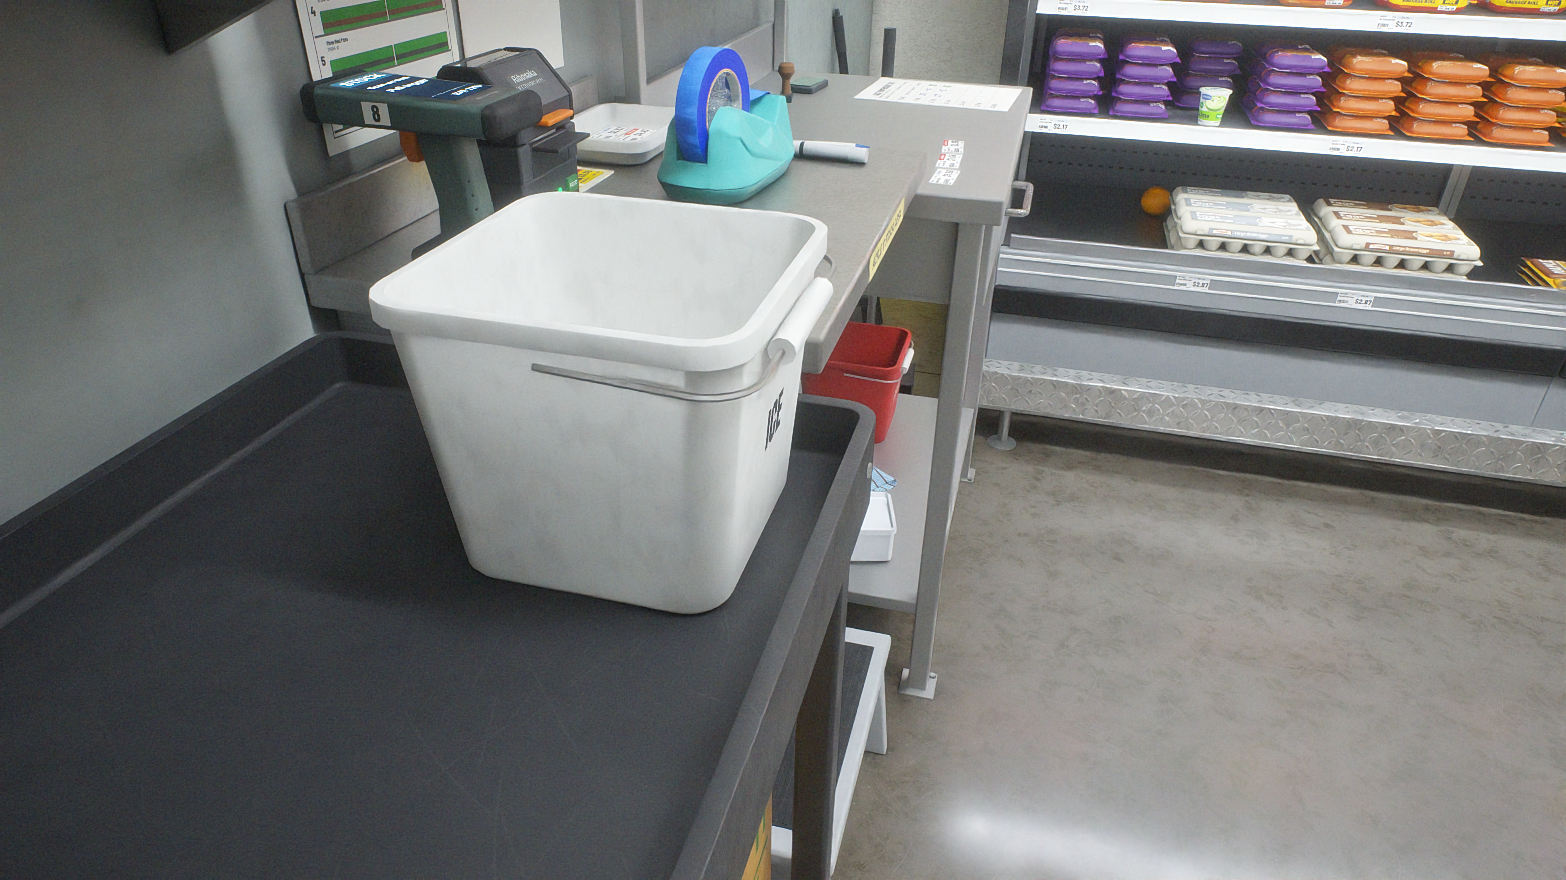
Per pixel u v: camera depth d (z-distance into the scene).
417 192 0.927
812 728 0.821
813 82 1.791
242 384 0.716
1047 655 1.767
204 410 0.682
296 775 0.470
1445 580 1.977
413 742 0.489
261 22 0.735
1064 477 2.283
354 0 0.824
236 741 0.487
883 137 1.501
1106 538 2.079
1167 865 1.399
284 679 0.524
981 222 1.251
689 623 0.569
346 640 0.551
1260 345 2.243
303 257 0.802
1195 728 1.624
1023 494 2.218
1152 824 1.459
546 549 0.569
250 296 0.764
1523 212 2.763
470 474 0.550
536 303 0.669
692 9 1.581
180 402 0.714
